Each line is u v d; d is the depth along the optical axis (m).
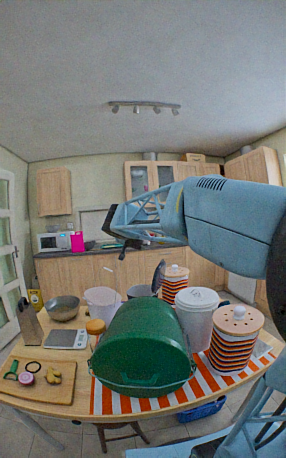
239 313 0.423
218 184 0.129
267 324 1.392
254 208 0.100
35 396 0.304
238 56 0.607
